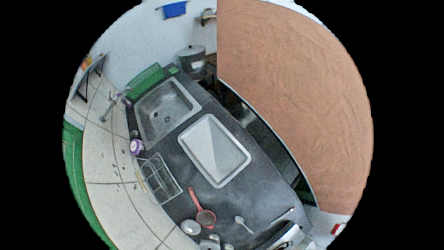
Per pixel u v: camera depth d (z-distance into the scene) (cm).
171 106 71.9
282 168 118.6
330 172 20.8
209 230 31.6
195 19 37.1
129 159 36.4
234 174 38.8
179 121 48.3
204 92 54.5
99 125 20.7
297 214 30.8
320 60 8.5
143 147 43.3
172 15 21.4
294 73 20.1
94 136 15.9
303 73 17.2
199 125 47.2
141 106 57.8
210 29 55.4
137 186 30.6
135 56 38.3
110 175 18.5
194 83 57.4
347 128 9.3
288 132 39.9
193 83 57.4
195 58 58.3
